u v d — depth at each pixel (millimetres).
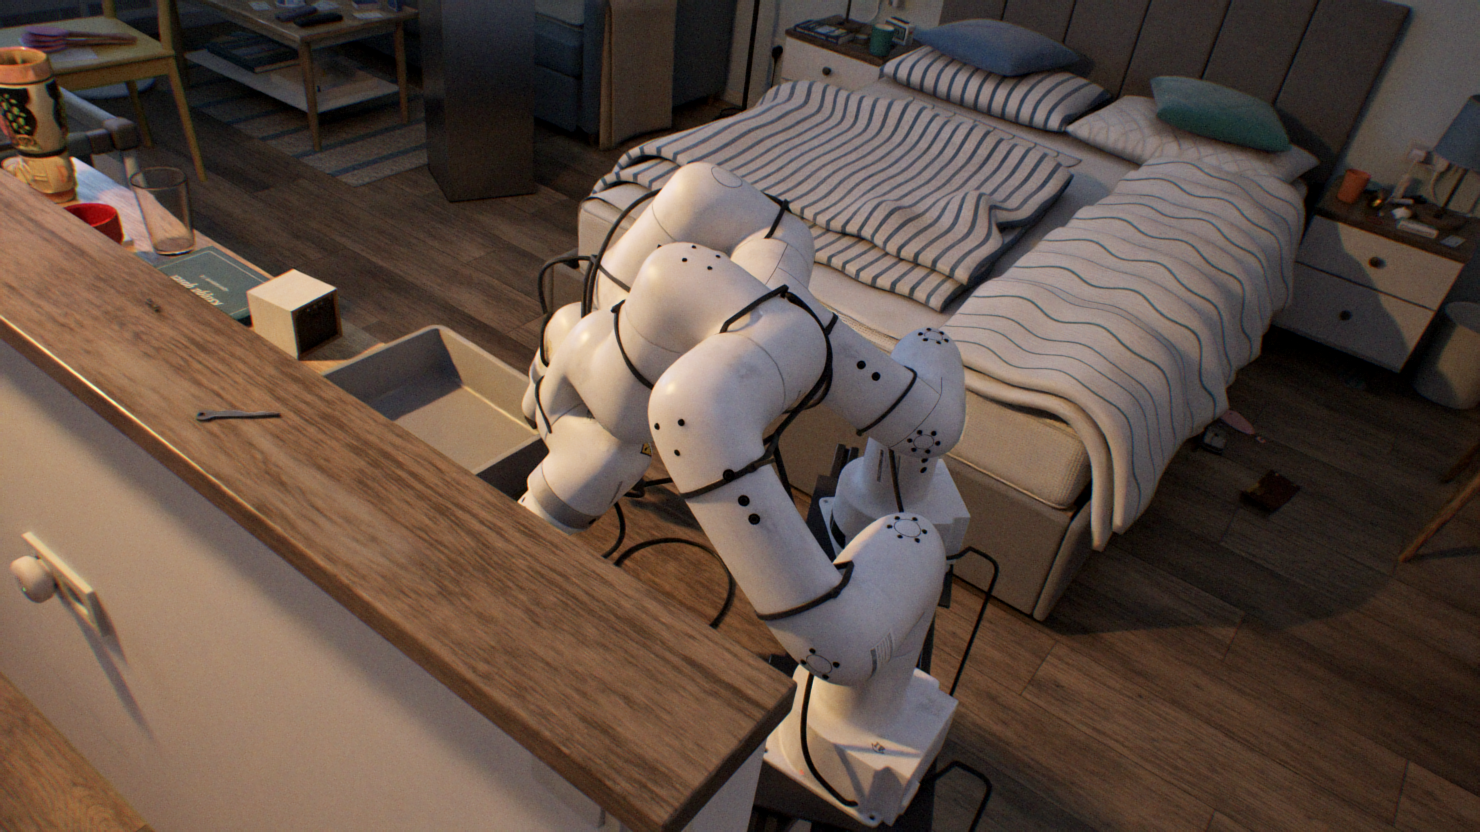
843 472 1210
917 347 1058
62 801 1722
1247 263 2643
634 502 1292
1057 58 3506
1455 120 3032
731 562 754
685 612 689
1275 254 2778
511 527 734
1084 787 1984
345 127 4010
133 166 2122
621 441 953
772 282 936
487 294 3158
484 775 803
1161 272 2425
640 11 3949
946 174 2856
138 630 1217
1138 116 3291
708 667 655
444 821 897
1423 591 2564
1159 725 2127
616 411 889
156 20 4572
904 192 2725
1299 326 3335
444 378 1446
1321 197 3482
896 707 918
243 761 1194
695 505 747
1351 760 2112
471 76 3388
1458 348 3201
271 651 971
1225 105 3135
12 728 1817
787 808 933
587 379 902
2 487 1304
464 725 784
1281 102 3382
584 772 591
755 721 626
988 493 2182
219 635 1044
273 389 827
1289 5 3252
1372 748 2144
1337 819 1992
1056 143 3353
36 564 1292
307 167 3704
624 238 1051
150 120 3865
